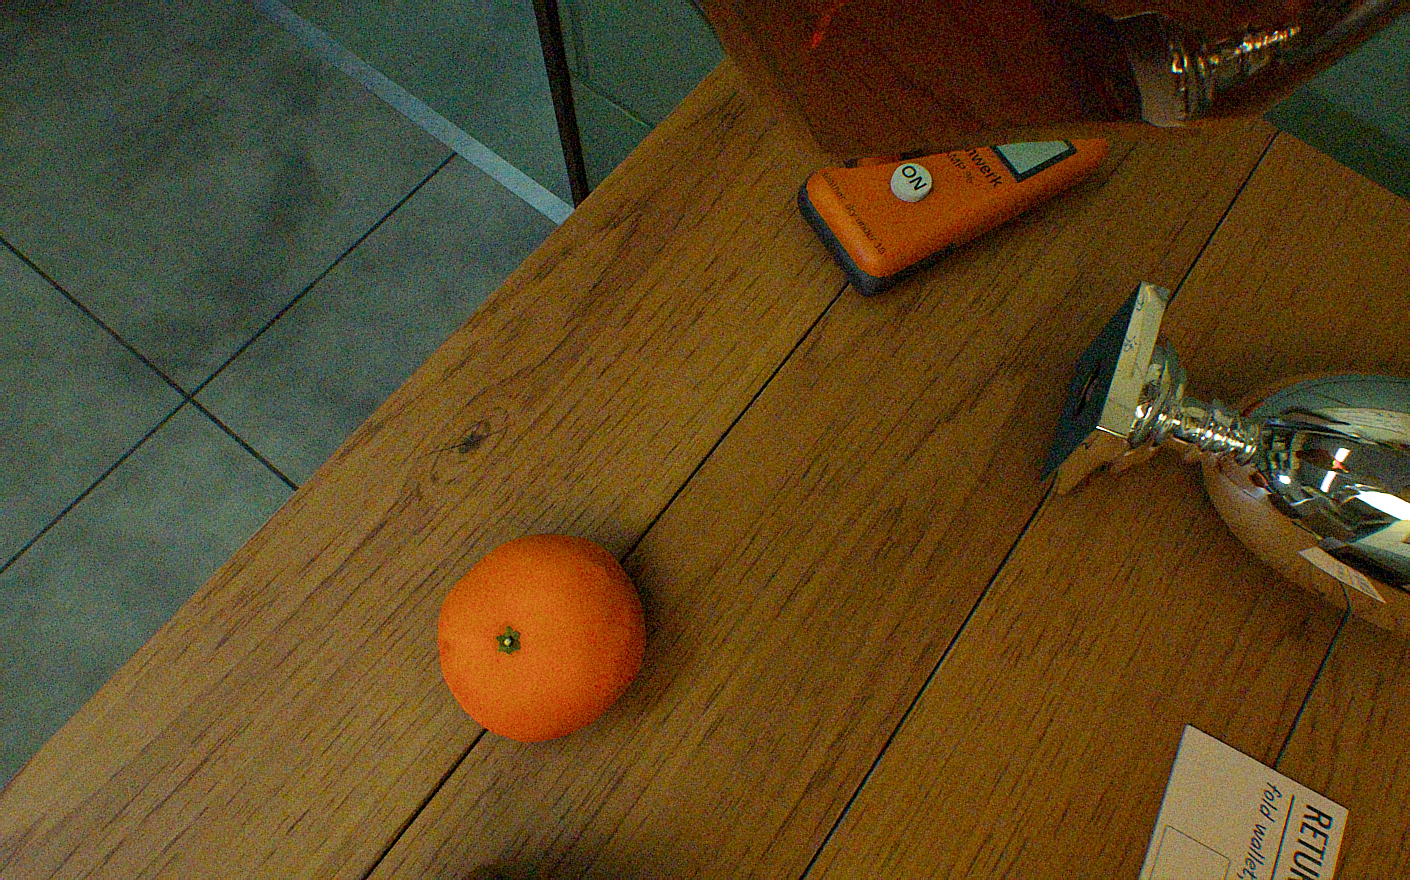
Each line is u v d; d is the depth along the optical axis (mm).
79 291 1284
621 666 266
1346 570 271
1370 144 439
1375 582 268
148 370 1245
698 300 356
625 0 746
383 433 330
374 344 1274
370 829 282
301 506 319
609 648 263
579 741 294
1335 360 359
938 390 346
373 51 1464
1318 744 304
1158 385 284
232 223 1336
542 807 287
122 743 288
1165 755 301
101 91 1412
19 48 1436
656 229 367
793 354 350
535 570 267
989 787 295
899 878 284
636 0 737
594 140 990
